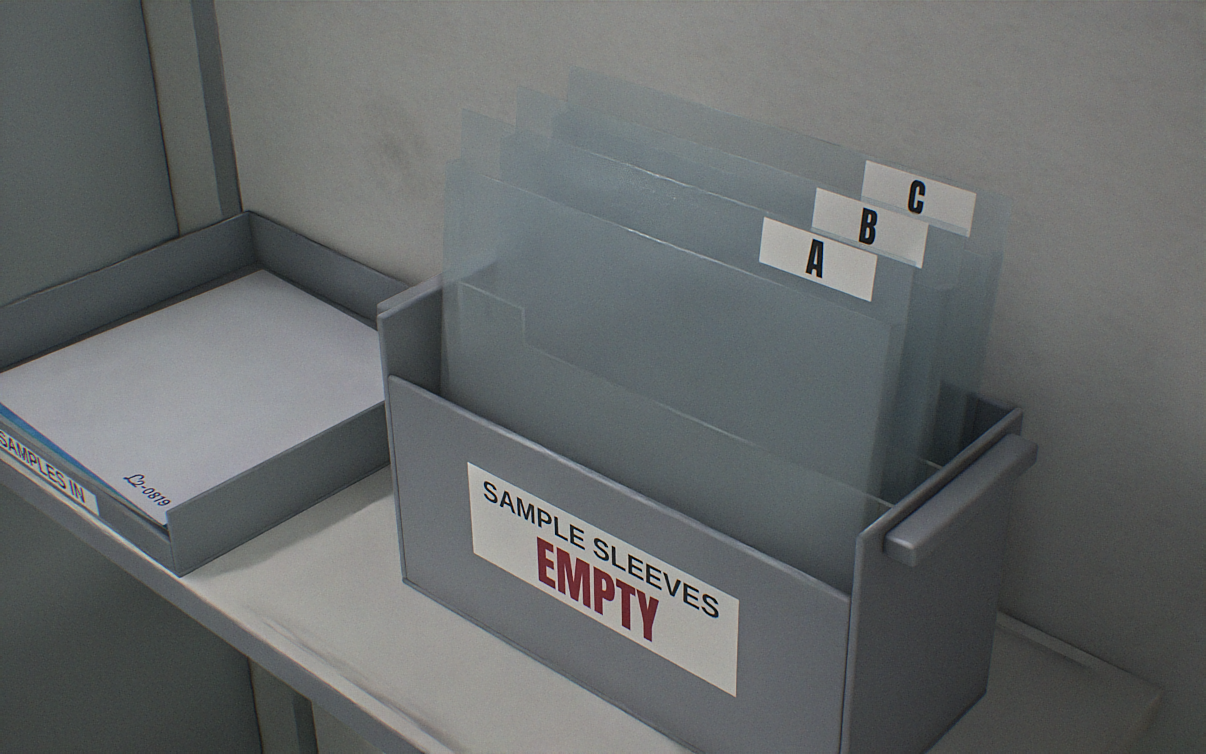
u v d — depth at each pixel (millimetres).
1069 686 752
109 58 1097
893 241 636
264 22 1020
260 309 1051
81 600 1234
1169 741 761
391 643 785
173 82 1117
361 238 1040
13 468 915
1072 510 747
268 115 1056
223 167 1113
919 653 673
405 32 932
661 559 680
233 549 849
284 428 932
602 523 697
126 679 1294
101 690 1278
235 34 1046
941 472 634
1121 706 740
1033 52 670
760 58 767
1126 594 745
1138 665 756
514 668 768
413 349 768
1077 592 764
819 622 632
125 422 940
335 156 1024
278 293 1069
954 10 687
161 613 1298
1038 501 758
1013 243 712
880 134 737
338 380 976
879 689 655
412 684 760
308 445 862
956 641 699
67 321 1024
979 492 630
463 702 749
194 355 1003
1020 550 777
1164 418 696
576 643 744
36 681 1228
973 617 705
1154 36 632
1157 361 687
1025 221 704
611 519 692
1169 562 722
